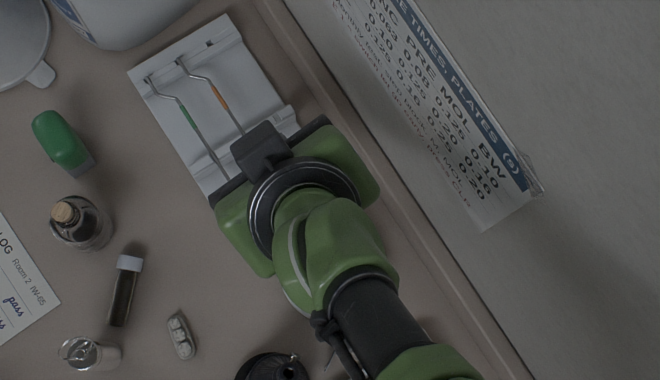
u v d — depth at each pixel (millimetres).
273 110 769
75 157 710
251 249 530
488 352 707
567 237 449
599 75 325
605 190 376
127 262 723
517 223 510
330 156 523
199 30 771
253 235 514
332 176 514
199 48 768
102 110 774
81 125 770
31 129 769
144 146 767
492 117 446
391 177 714
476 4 391
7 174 759
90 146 766
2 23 747
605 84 325
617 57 307
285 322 736
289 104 745
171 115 766
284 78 784
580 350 536
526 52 371
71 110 773
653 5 270
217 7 798
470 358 732
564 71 349
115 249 747
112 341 729
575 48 331
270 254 520
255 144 525
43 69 778
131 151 766
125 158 765
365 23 558
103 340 729
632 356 459
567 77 350
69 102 775
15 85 776
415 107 561
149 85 748
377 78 606
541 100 384
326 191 504
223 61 778
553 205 442
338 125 749
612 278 424
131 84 780
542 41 352
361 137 721
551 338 579
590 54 323
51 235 748
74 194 757
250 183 539
